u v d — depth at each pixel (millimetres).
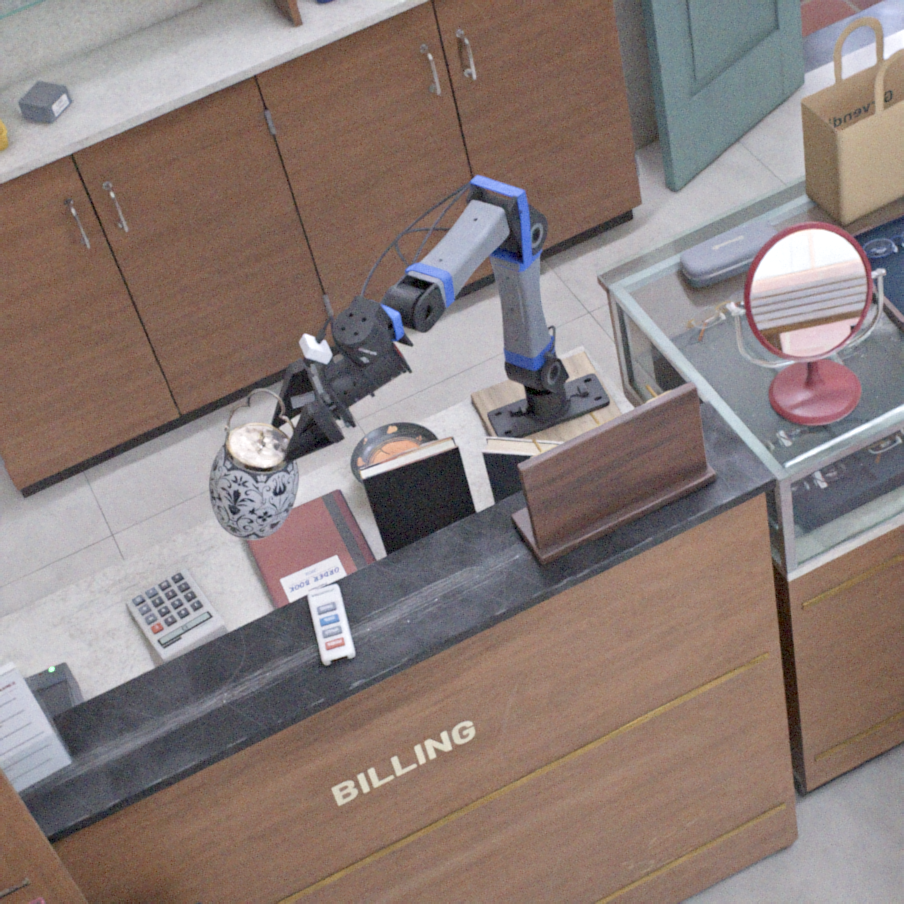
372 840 2666
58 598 2924
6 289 3772
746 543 2606
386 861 2713
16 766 2338
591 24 3983
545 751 2711
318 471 3007
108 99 3697
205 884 2563
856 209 2947
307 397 2579
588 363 3036
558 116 4100
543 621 2520
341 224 4031
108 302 3898
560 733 2699
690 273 2902
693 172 4512
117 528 4085
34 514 4166
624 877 3026
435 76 3845
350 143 3909
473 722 2594
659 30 4173
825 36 4825
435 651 2414
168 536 4038
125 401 4080
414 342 4317
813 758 3146
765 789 3043
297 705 2382
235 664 2449
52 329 3880
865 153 2878
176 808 2436
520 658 2549
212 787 2440
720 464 2527
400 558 2521
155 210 3806
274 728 2372
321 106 3821
